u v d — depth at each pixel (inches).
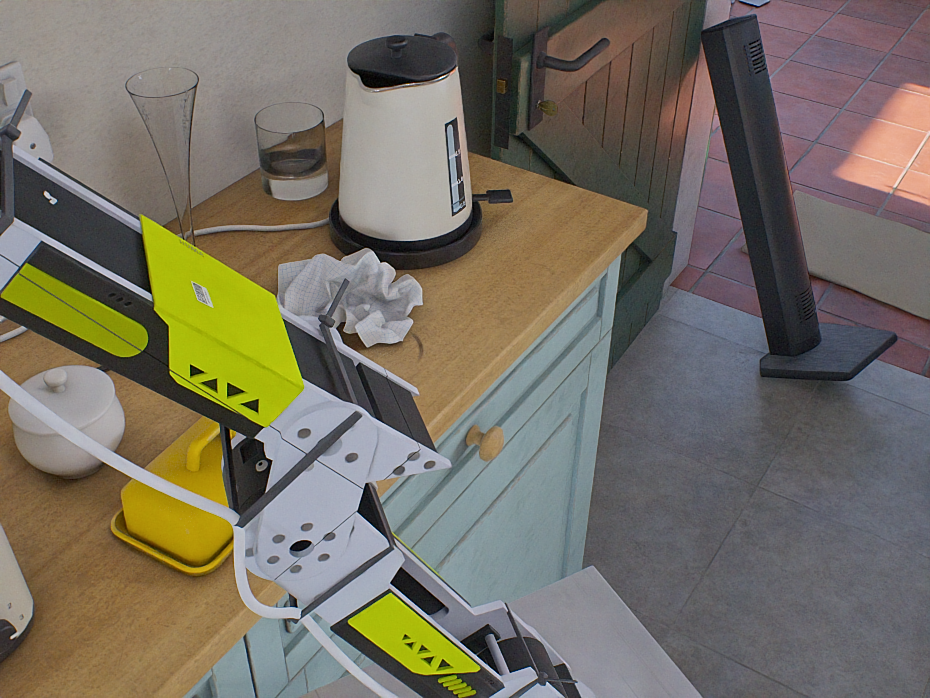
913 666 72.13
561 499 58.74
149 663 30.66
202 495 33.01
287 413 17.53
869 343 93.58
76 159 44.21
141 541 33.93
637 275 92.19
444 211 46.30
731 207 120.60
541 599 36.07
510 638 27.16
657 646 34.59
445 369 41.50
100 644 31.14
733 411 92.94
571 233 49.49
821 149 132.26
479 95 71.29
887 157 130.92
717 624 74.89
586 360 53.80
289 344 17.94
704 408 93.21
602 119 73.73
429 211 45.89
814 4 172.99
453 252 47.17
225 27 48.89
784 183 91.60
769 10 170.31
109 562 33.62
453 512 45.87
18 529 34.64
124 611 32.12
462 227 47.69
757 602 76.46
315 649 39.16
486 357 42.13
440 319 44.07
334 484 18.65
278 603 35.56
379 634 21.65
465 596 51.10
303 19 53.34
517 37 58.29
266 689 36.95
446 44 45.44
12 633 29.57
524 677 24.76
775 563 79.36
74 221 15.62
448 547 47.63
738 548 80.51
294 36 53.23
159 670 30.48
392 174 44.71
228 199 51.57
